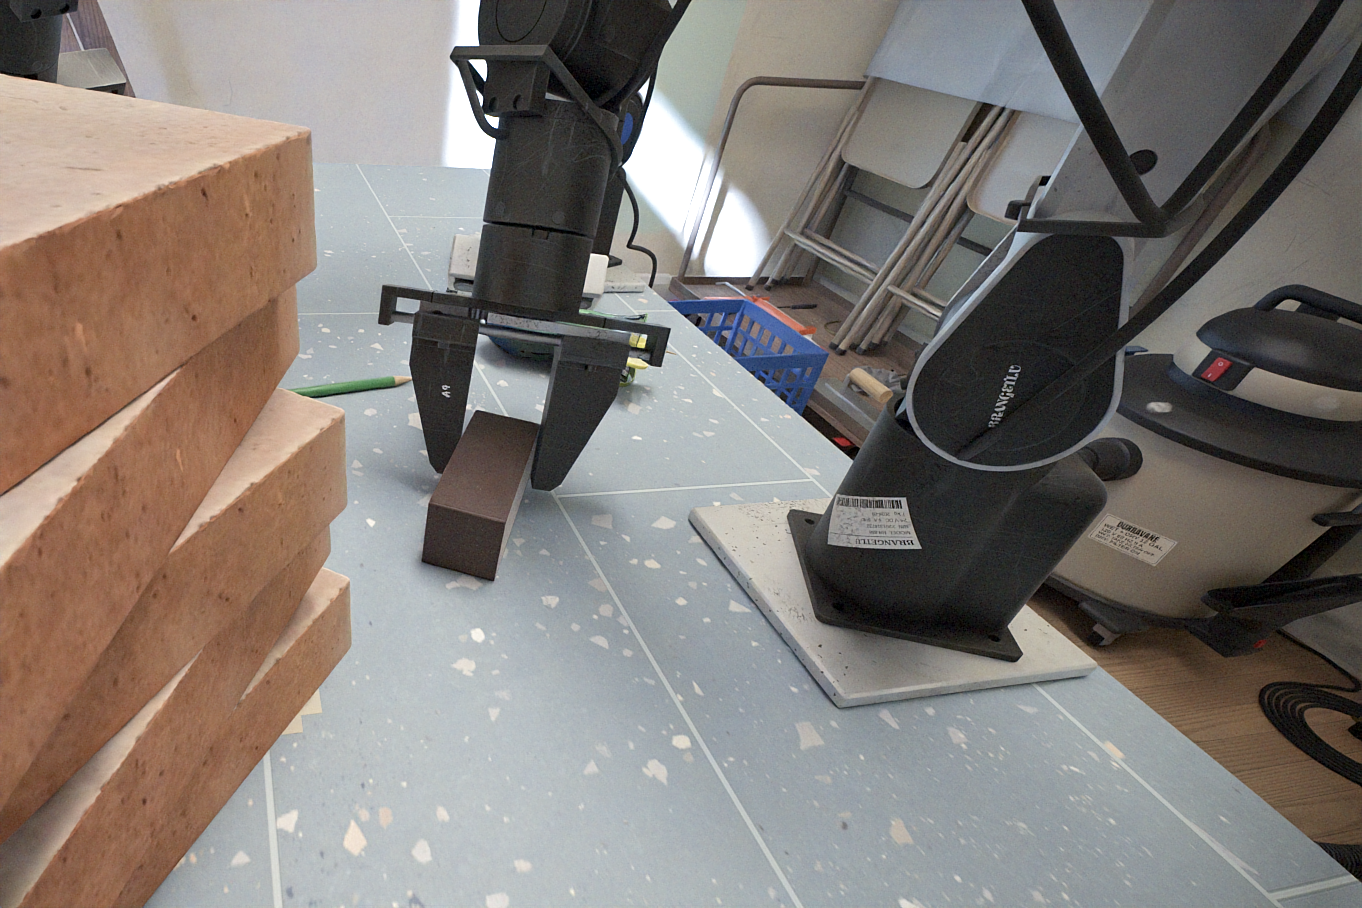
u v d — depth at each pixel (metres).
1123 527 1.363
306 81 1.944
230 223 0.189
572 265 0.368
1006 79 1.846
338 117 2.011
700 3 2.022
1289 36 0.222
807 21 2.117
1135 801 0.306
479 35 0.352
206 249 0.182
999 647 0.350
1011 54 1.769
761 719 0.322
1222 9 0.226
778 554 0.399
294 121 1.996
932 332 2.252
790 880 0.267
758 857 0.272
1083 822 0.296
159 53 1.843
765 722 0.321
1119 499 1.360
